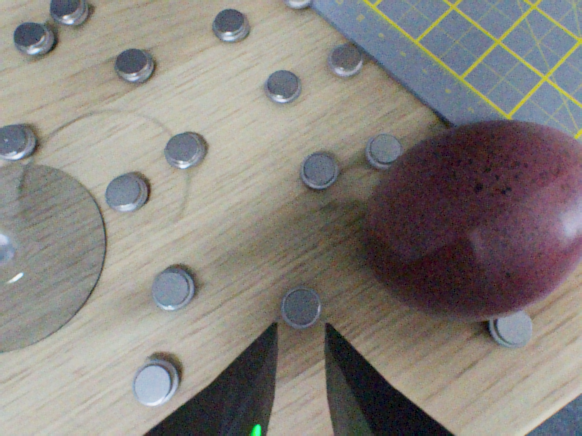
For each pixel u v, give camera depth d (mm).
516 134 101
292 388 136
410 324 141
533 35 166
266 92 158
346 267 146
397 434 69
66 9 163
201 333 139
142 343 138
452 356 139
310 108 161
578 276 146
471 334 141
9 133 150
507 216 89
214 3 172
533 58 164
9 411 133
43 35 160
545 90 160
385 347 139
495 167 93
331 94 162
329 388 106
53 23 168
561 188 93
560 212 92
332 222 150
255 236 148
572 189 94
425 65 162
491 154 96
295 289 139
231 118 159
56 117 158
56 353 137
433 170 99
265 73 164
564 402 136
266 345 104
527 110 158
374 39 165
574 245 95
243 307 142
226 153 156
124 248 146
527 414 135
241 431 77
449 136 106
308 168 148
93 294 142
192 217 149
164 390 129
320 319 141
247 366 92
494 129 103
